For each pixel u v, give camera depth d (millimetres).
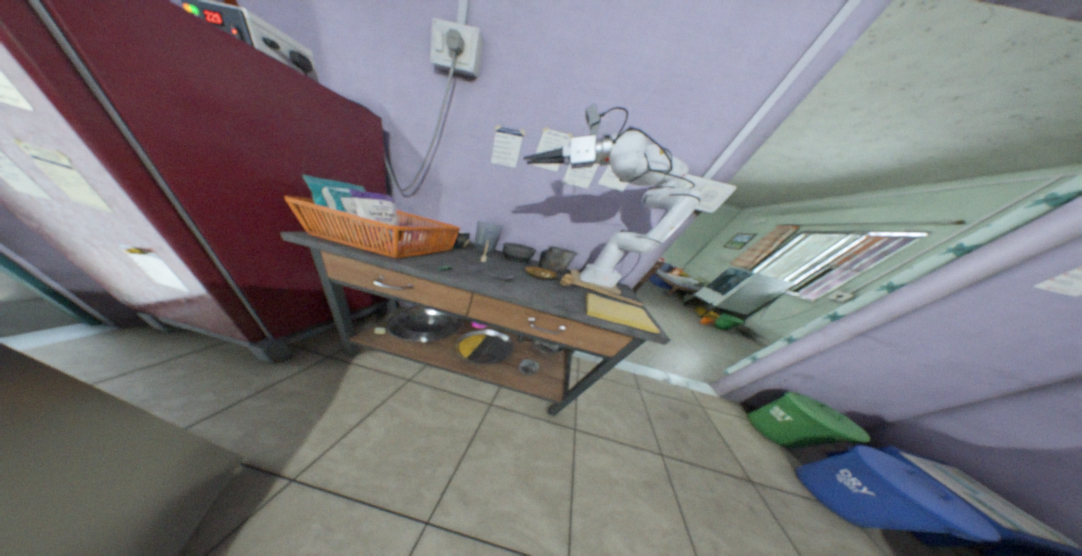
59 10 294
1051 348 796
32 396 240
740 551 620
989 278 706
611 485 701
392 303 1264
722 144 639
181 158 430
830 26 481
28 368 237
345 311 769
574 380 1135
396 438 676
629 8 526
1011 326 779
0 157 409
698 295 3243
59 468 261
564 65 604
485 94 676
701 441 961
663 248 851
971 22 849
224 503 474
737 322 2546
